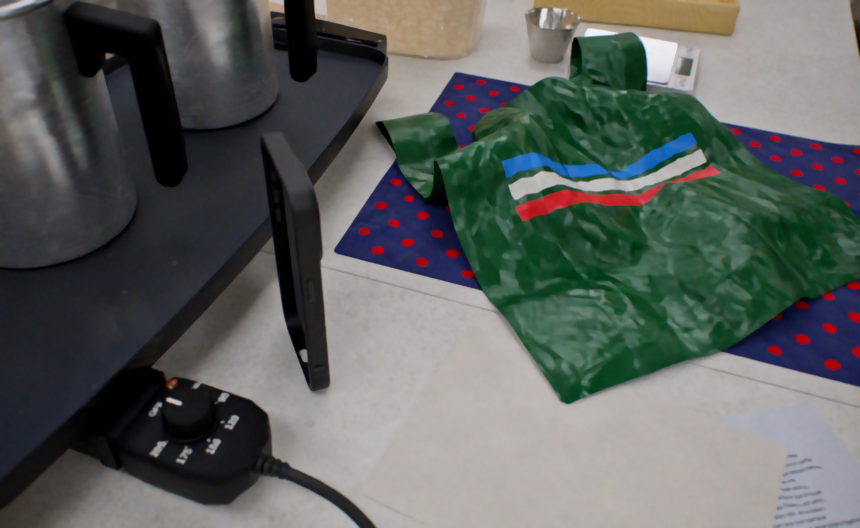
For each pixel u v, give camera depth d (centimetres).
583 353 48.8
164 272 47.5
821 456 44.6
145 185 54.4
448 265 56.5
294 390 47.3
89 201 46.6
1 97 39.9
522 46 85.2
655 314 52.1
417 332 51.4
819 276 56.3
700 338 51.1
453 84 77.8
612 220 57.5
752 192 62.5
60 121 42.7
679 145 66.9
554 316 51.2
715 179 64.5
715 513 41.6
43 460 36.9
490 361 49.5
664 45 82.0
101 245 48.8
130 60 42.0
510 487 42.2
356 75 67.9
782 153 69.6
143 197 53.3
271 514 40.9
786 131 72.7
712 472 43.5
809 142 71.2
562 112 69.2
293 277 49.2
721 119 74.1
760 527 41.0
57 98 42.0
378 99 75.2
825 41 88.4
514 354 50.0
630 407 47.0
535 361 49.1
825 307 54.2
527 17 81.5
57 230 46.1
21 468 35.7
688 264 55.8
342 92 65.5
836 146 70.6
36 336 43.2
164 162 46.4
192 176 55.4
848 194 64.8
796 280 53.9
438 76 79.2
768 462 44.1
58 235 46.3
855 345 51.4
